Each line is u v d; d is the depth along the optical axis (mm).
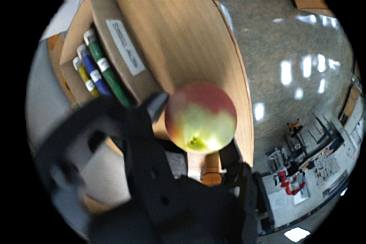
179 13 66
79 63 85
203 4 59
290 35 523
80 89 99
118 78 112
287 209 1412
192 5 60
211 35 80
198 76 109
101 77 105
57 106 114
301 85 835
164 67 105
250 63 841
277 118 1239
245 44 732
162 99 70
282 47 644
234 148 85
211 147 75
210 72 105
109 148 300
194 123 66
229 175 72
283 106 1092
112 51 55
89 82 103
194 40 85
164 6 61
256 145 1715
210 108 67
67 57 55
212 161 200
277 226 1052
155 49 92
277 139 1577
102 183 203
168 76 112
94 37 67
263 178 3193
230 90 116
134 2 52
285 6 319
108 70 93
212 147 75
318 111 1003
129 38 74
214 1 55
